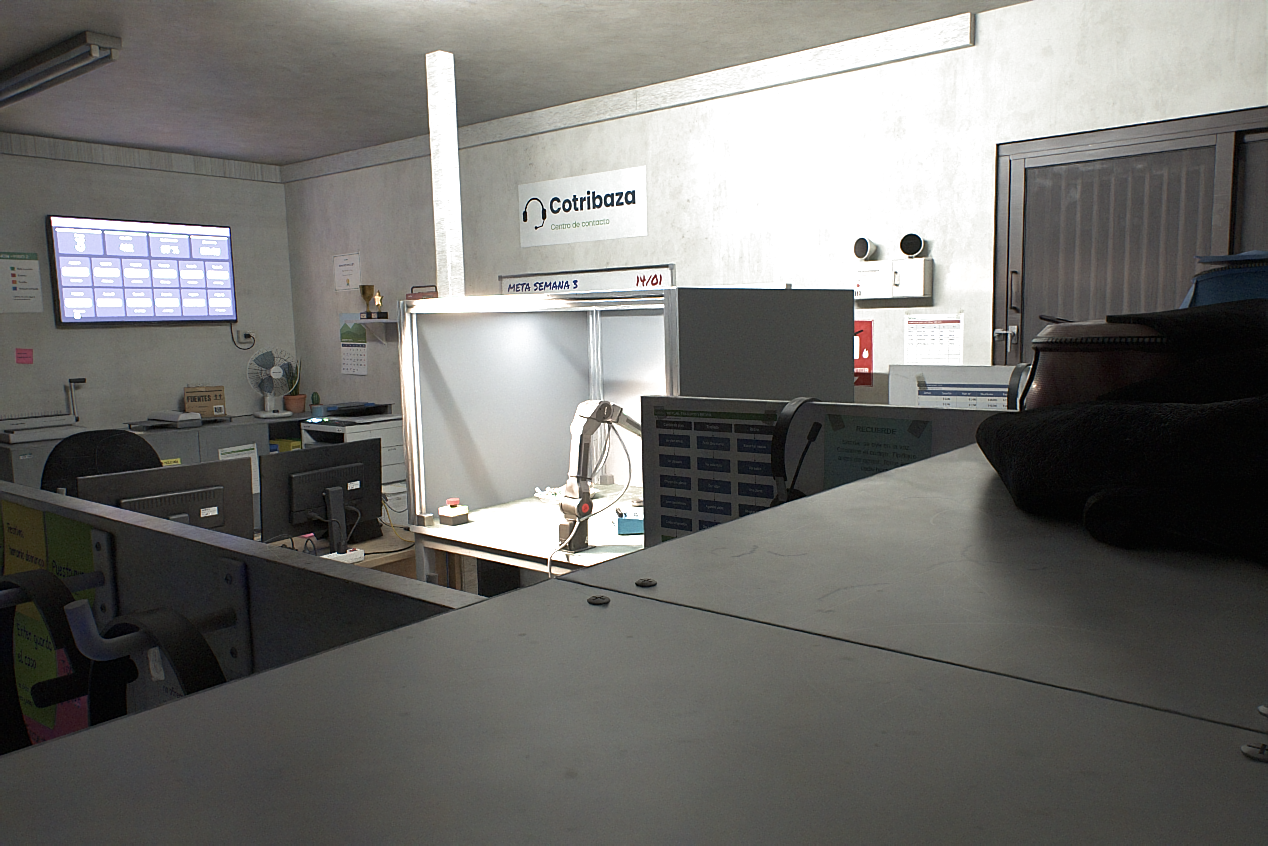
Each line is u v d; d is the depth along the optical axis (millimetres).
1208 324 539
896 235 3470
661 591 338
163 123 4629
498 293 4834
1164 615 300
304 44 3373
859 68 3483
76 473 3759
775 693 245
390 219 5327
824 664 264
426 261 5167
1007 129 3192
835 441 1205
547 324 3605
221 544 509
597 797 194
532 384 3561
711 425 1324
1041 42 3100
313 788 202
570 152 4429
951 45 3241
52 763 218
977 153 3260
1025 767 203
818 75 3562
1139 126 2966
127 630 501
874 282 3462
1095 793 192
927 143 3365
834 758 209
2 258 4828
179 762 216
